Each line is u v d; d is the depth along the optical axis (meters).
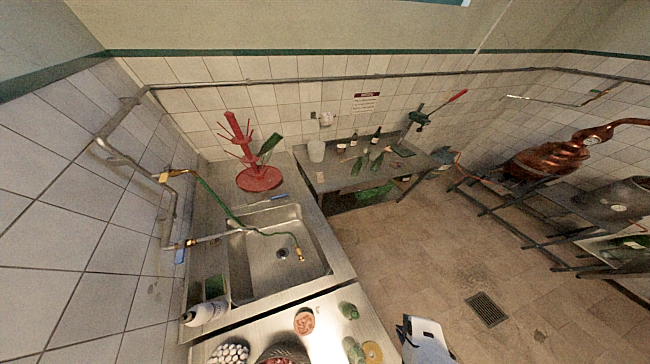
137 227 0.524
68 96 0.462
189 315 0.484
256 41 0.806
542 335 1.227
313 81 1.040
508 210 2.065
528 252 1.683
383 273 1.499
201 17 0.691
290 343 0.588
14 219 0.294
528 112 1.867
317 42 0.883
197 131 1.081
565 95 1.617
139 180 0.600
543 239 1.793
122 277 0.430
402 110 1.485
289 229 1.236
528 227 1.896
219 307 0.596
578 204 1.341
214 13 0.693
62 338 0.298
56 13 0.525
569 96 1.600
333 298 0.707
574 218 1.823
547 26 1.225
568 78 1.572
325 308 0.681
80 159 0.434
